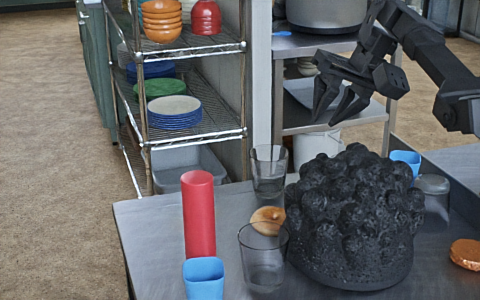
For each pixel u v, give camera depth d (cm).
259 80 245.7
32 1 722.6
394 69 90.9
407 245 104.8
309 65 319.2
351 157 101.5
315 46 247.7
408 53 84.8
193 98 267.3
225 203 130.7
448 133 382.8
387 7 91.6
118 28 268.3
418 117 407.5
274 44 250.5
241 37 238.5
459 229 119.9
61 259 266.9
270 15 235.6
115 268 260.2
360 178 100.1
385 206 99.7
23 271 259.5
